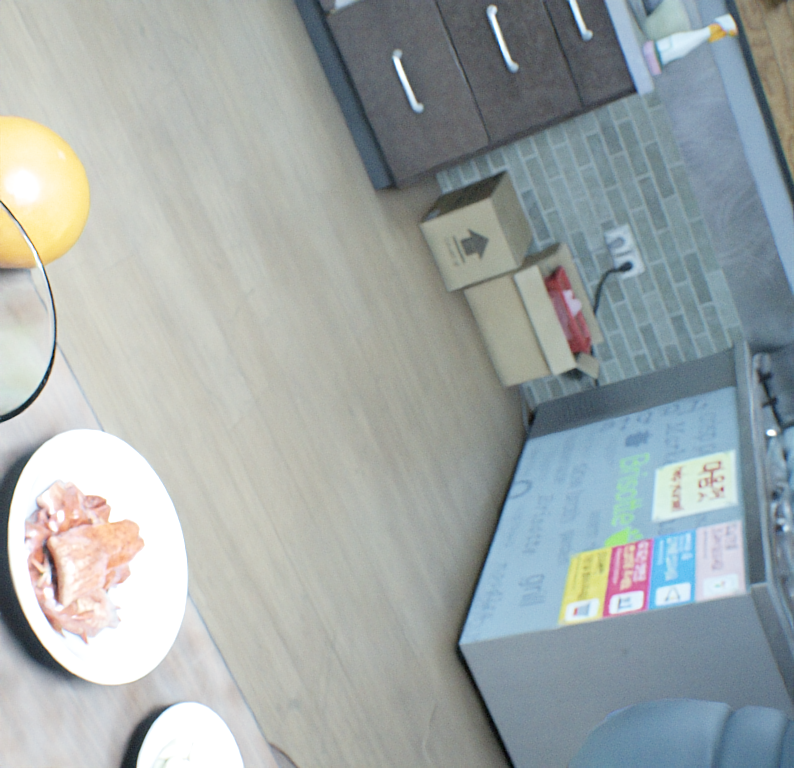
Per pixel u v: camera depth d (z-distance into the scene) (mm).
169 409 1921
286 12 2959
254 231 2413
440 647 2658
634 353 3782
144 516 564
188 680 602
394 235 3212
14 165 496
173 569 561
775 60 3239
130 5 2211
